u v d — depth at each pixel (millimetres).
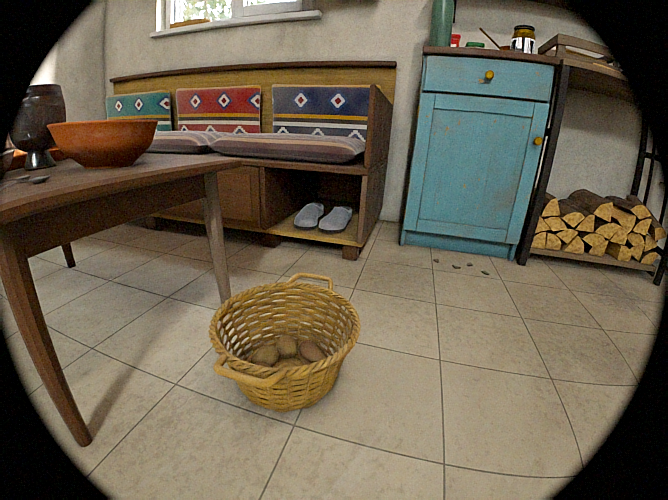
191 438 440
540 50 1144
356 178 1645
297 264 1081
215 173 653
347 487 387
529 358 650
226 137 1122
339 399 538
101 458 377
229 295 771
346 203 1668
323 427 481
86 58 1726
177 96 1630
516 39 1043
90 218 400
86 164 455
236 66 1583
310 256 1156
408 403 534
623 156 1238
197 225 1448
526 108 992
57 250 1074
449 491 379
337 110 1407
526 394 549
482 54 963
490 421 493
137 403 489
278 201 1227
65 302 753
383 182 1518
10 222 279
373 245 1304
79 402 466
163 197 534
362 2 1354
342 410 515
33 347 319
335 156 1011
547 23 1155
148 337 660
